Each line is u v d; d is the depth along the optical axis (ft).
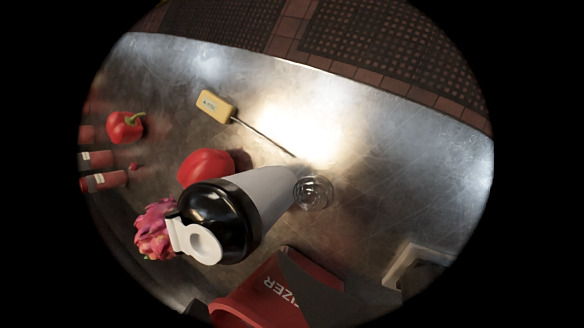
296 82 0.793
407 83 3.035
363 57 3.253
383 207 0.711
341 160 0.757
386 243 0.718
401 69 3.027
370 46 3.172
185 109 1.086
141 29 6.014
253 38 4.117
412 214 0.669
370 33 3.135
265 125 0.879
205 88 1.003
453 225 0.607
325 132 0.770
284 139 0.848
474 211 0.568
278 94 0.833
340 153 0.755
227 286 1.148
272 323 0.457
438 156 0.613
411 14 2.770
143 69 1.242
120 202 1.656
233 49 0.902
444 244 0.623
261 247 0.979
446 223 0.618
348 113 0.724
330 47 3.460
